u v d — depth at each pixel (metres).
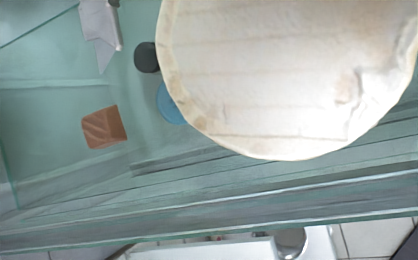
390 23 0.144
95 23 0.230
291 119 0.167
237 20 0.173
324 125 0.161
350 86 0.155
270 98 0.170
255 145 0.176
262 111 0.173
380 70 0.147
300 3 0.158
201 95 0.187
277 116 0.170
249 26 0.170
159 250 0.663
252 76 0.173
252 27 0.170
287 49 0.164
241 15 0.171
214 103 0.184
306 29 0.159
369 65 0.149
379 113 0.148
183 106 0.191
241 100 0.177
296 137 0.168
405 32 0.141
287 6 0.161
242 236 0.941
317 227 0.848
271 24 0.165
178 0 0.186
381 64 0.147
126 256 0.699
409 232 0.996
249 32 0.171
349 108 0.156
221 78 0.180
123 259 0.683
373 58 0.148
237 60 0.175
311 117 0.163
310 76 0.161
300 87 0.163
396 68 0.143
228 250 0.596
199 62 0.184
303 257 0.873
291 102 0.166
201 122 0.187
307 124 0.164
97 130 0.239
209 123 0.186
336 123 0.158
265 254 0.567
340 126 0.158
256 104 0.174
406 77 0.143
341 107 0.157
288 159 0.169
